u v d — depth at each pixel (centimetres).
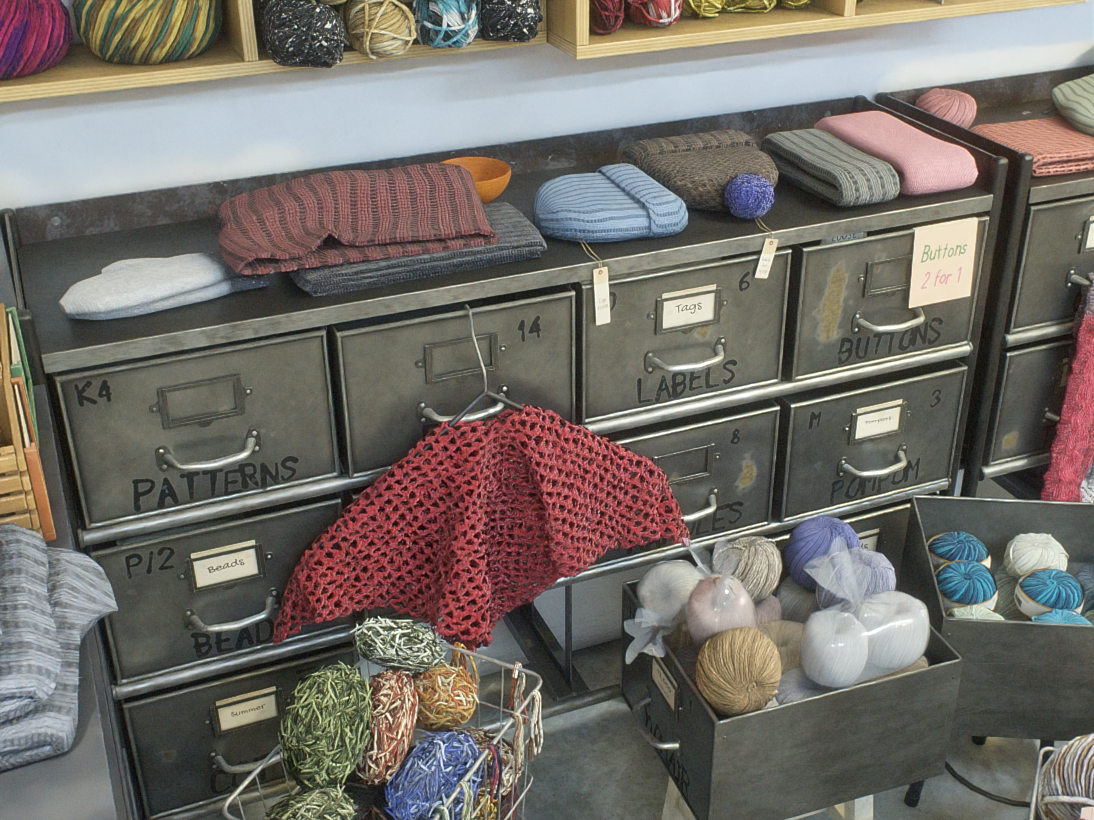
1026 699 199.0
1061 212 211.4
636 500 203.1
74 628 111.0
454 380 180.3
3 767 100.1
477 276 178.1
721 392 200.9
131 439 167.4
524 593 197.3
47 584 111.7
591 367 189.8
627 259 183.7
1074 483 234.5
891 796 232.8
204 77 170.7
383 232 178.4
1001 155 209.2
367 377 175.0
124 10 165.5
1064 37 246.7
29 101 182.7
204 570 179.9
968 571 209.1
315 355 172.1
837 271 198.4
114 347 161.1
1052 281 217.7
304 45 165.3
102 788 98.9
